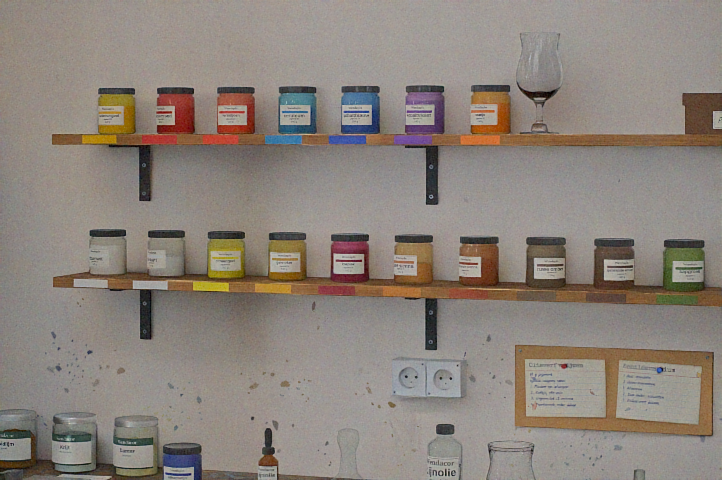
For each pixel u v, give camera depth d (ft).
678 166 10.895
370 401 11.554
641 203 10.973
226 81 11.743
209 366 11.876
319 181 11.585
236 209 11.765
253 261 11.747
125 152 11.982
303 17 11.564
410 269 11.000
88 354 12.135
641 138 10.412
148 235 11.567
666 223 10.934
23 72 12.179
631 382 11.004
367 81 11.456
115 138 11.403
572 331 11.139
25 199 12.220
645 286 10.900
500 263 11.255
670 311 10.952
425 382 11.297
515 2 11.146
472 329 11.329
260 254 11.730
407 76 11.376
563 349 11.124
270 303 11.726
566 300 10.590
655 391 10.962
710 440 10.917
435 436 11.435
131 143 11.374
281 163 11.656
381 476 11.556
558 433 11.196
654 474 11.029
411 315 11.444
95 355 12.120
